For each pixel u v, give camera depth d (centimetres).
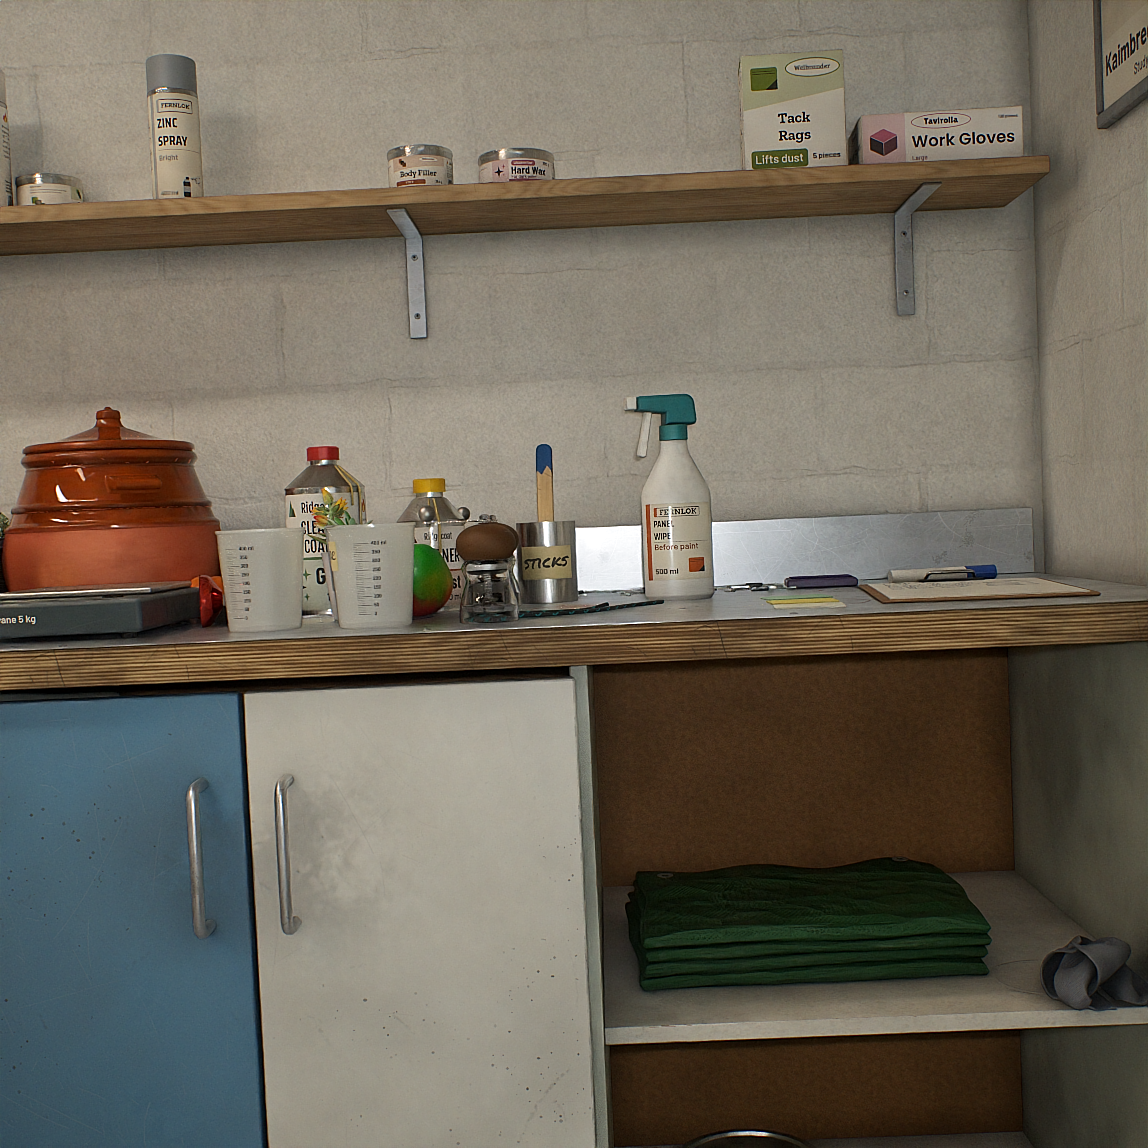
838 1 193.8
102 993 139.9
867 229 195.0
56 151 196.1
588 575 195.6
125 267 196.7
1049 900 181.6
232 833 139.1
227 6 195.0
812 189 177.9
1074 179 177.9
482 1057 139.7
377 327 196.5
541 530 173.8
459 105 195.1
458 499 197.4
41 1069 140.3
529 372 196.5
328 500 162.7
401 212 178.6
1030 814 188.9
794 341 195.8
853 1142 197.9
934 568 182.8
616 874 198.1
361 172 195.7
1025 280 195.0
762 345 195.9
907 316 195.5
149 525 170.6
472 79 194.9
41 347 197.3
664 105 194.7
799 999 149.2
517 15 194.5
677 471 167.8
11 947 139.9
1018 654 191.1
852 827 197.3
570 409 196.6
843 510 196.7
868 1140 198.3
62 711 138.8
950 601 145.8
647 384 196.3
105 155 196.1
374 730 138.5
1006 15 193.6
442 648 136.8
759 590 180.7
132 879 139.4
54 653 137.4
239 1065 140.0
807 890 167.9
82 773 139.0
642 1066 199.2
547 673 197.0
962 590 154.1
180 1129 140.4
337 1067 139.9
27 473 175.1
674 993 152.8
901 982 153.0
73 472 170.6
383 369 196.8
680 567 167.4
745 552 195.1
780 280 195.5
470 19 194.6
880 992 150.2
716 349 196.0
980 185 180.0
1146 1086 151.3
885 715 196.6
